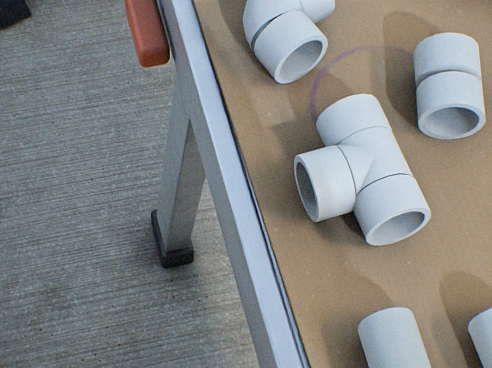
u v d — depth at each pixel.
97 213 1.224
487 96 0.688
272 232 0.643
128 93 1.291
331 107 0.644
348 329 0.619
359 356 0.613
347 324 0.621
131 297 1.184
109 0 1.345
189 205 1.056
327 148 0.634
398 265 0.637
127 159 1.254
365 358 0.613
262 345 0.642
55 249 1.203
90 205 1.228
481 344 0.601
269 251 0.644
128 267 1.198
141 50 0.736
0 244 1.203
